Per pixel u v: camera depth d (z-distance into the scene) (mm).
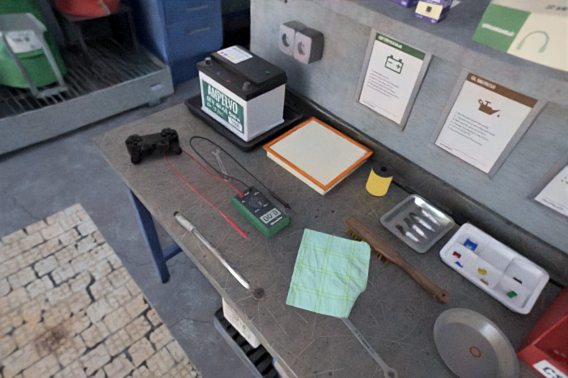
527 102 754
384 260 865
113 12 2501
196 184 1004
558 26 503
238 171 1052
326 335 731
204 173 1037
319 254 865
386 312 774
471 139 878
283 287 799
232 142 1145
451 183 983
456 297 810
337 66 1089
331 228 925
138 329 1578
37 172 2198
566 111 721
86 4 2375
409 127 999
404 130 1016
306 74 1203
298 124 1237
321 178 1007
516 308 778
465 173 937
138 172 1022
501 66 536
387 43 926
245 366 1499
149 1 2621
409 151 1036
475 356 705
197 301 1684
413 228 928
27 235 1881
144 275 1761
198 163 1062
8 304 1628
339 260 857
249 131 1127
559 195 794
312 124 1184
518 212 881
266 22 1232
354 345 721
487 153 865
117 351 1510
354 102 1092
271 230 870
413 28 607
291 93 1274
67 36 2715
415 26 606
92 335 1549
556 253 844
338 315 751
